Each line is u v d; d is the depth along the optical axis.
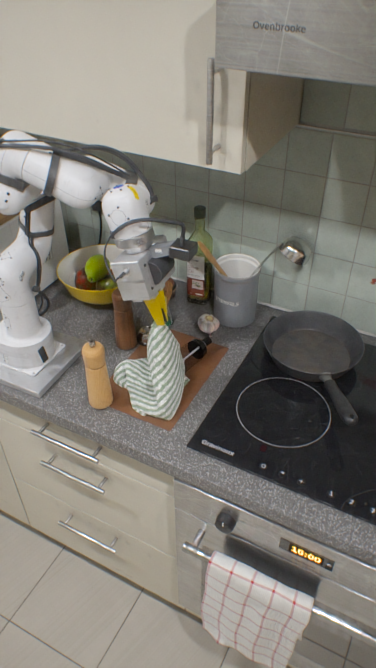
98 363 1.119
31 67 1.033
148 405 1.184
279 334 1.381
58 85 1.028
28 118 1.110
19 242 1.189
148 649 1.647
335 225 1.272
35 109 1.088
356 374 1.278
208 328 1.338
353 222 1.247
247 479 1.055
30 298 1.199
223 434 1.136
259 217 1.358
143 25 0.881
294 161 1.229
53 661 1.622
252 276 1.332
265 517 1.030
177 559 1.323
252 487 1.040
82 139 1.075
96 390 1.163
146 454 1.105
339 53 0.652
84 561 1.868
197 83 0.894
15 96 1.093
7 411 1.386
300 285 1.418
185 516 1.177
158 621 1.711
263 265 1.437
